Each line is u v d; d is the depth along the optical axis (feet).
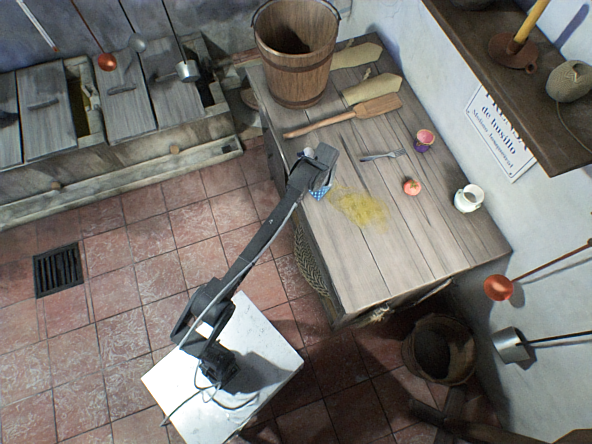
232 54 8.883
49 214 7.259
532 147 2.586
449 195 4.434
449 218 4.319
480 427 4.596
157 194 7.467
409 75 5.045
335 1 5.820
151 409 5.970
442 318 5.513
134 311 6.577
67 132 6.757
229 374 3.843
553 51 2.869
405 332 6.360
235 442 5.772
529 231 3.835
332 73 5.192
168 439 5.809
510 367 5.014
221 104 7.237
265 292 6.667
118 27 7.389
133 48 6.072
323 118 4.898
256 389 4.030
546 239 3.648
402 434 5.776
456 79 4.150
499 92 2.725
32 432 5.873
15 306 6.645
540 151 2.534
